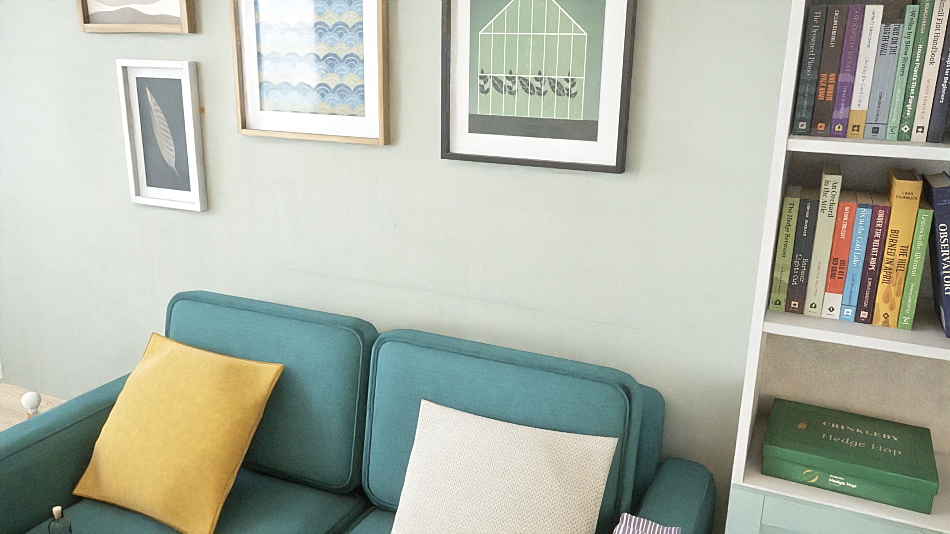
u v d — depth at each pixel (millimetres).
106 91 2165
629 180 1595
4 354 2682
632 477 1487
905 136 1160
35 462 1657
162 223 2199
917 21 1118
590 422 1448
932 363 1411
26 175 2399
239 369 1713
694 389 1647
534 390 1490
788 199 1250
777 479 1341
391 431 1638
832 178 1215
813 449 1322
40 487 1670
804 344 1499
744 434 1307
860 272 1233
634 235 1620
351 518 1725
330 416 1715
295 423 1742
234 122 1998
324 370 1712
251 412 1658
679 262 1593
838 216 1228
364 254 1926
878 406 1469
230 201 2071
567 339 1746
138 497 1618
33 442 1667
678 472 1563
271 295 2091
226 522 1641
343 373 1705
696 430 1668
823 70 1181
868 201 1227
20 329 2608
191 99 2004
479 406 1533
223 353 1817
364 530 1647
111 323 2401
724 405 1628
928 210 1167
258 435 1780
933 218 1183
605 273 1668
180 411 1657
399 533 1400
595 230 1654
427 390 1593
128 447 1657
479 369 1551
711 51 1467
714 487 1587
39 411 1951
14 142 2384
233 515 1664
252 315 1811
